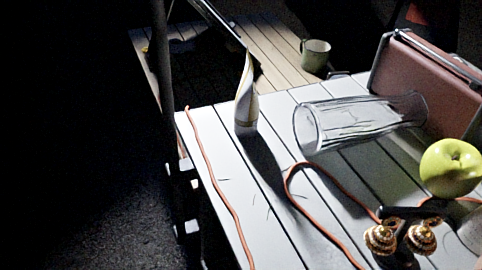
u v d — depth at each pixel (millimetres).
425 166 499
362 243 467
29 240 1213
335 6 2762
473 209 519
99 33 2233
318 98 686
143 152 1541
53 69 1929
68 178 1415
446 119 577
